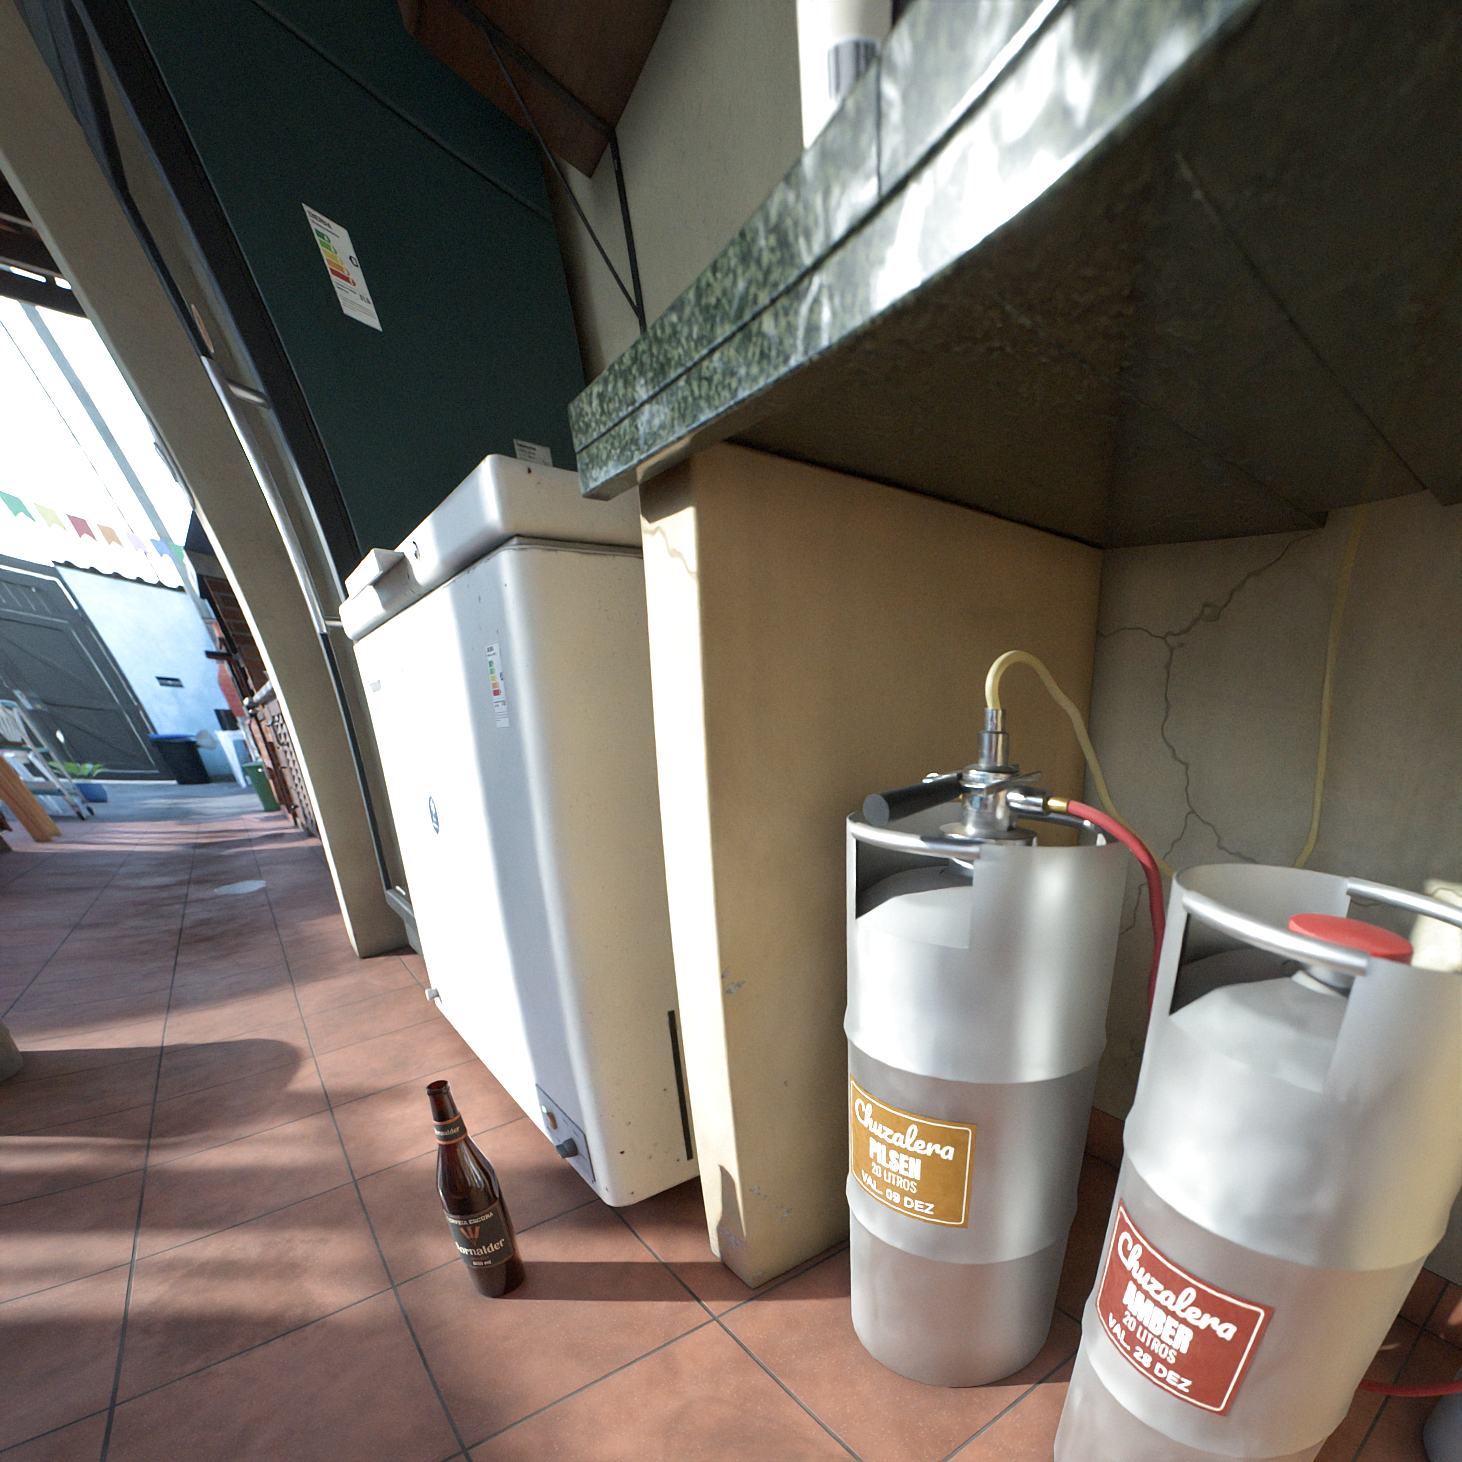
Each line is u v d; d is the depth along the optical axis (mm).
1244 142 264
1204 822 874
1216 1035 423
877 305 297
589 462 510
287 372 1134
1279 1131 400
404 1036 1584
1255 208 288
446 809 1018
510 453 1333
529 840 768
